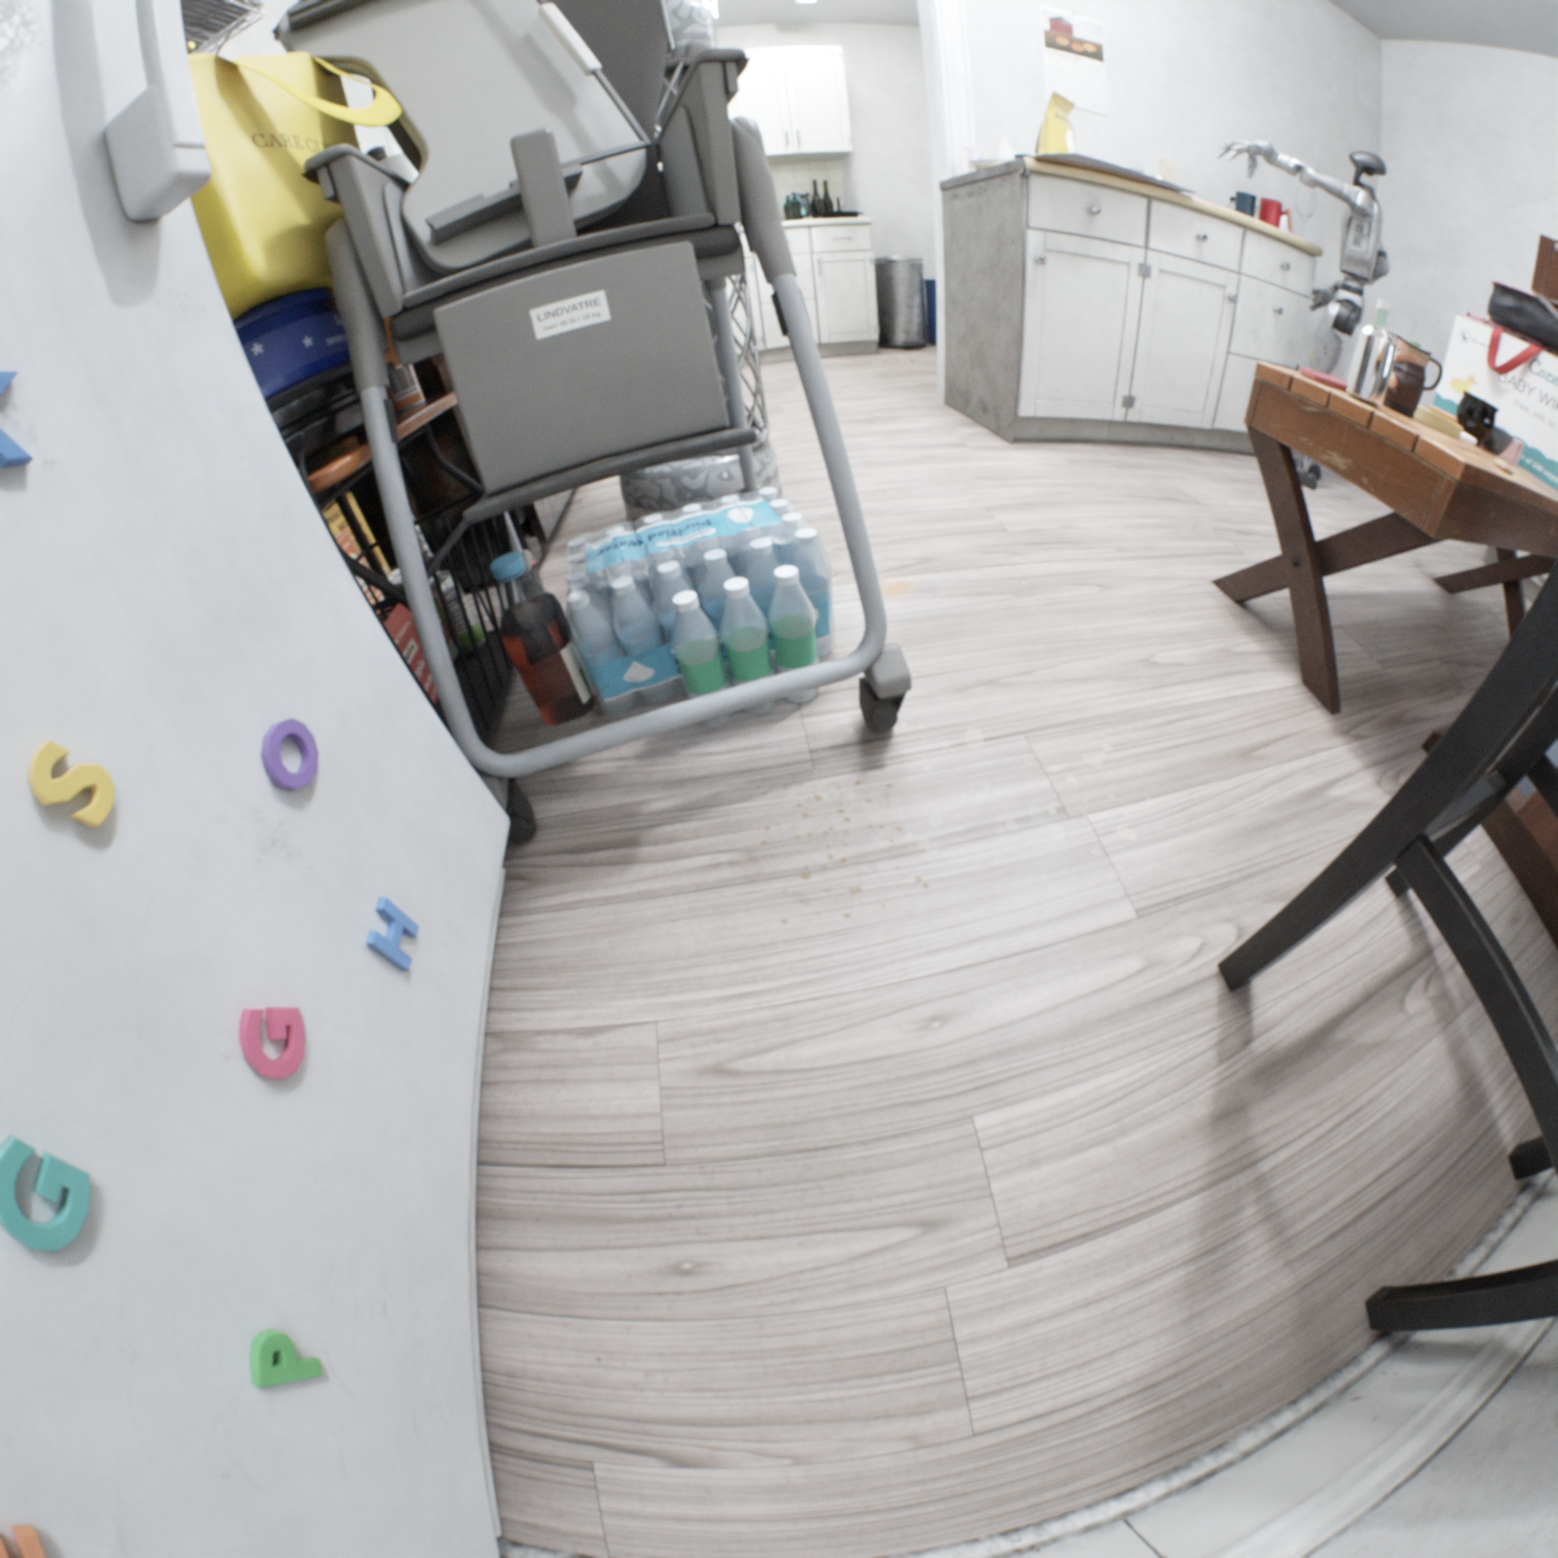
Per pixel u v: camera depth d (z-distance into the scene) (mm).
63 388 87
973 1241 360
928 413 1846
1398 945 425
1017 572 1006
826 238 2386
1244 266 991
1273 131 813
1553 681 127
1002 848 619
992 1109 436
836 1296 344
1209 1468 148
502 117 308
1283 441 620
